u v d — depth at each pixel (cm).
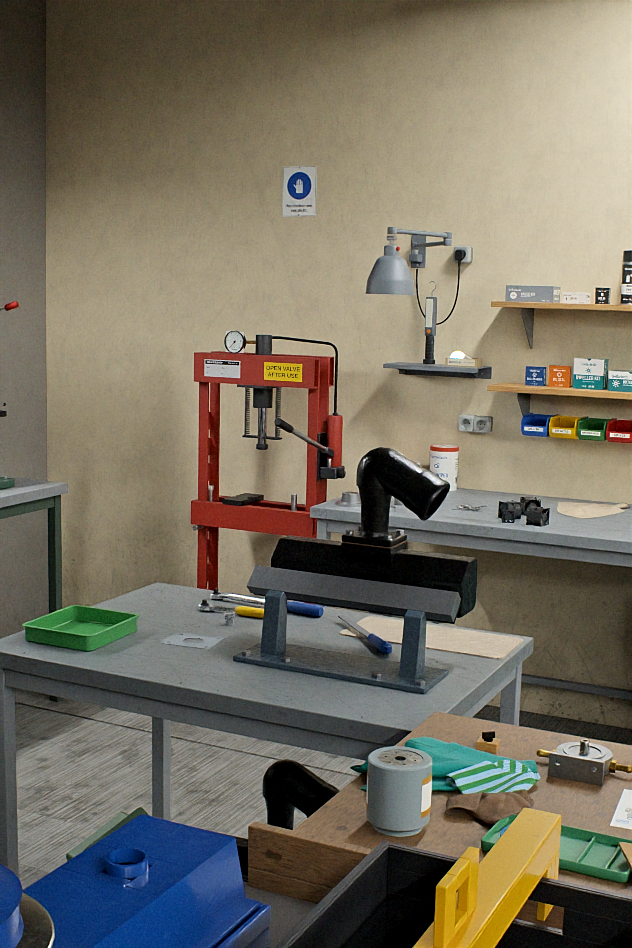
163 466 557.8
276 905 153.0
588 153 455.8
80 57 551.3
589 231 459.3
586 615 477.9
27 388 569.7
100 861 116.8
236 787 411.3
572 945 114.2
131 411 562.0
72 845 364.3
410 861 120.9
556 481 476.8
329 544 283.3
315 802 286.5
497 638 293.3
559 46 455.5
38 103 558.3
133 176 546.2
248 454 537.1
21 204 554.3
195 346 542.5
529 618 488.6
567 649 483.1
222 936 116.2
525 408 472.5
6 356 554.4
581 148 456.7
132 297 554.2
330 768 430.0
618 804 186.0
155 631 293.9
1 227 543.5
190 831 124.0
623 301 445.7
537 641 488.2
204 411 504.6
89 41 548.1
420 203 487.8
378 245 498.0
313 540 287.1
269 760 436.1
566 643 482.9
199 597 327.7
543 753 202.5
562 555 405.1
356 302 505.4
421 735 214.4
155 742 343.8
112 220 554.0
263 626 274.4
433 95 479.8
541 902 115.2
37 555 586.9
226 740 454.6
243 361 488.7
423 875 120.4
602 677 478.0
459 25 471.6
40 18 553.8
